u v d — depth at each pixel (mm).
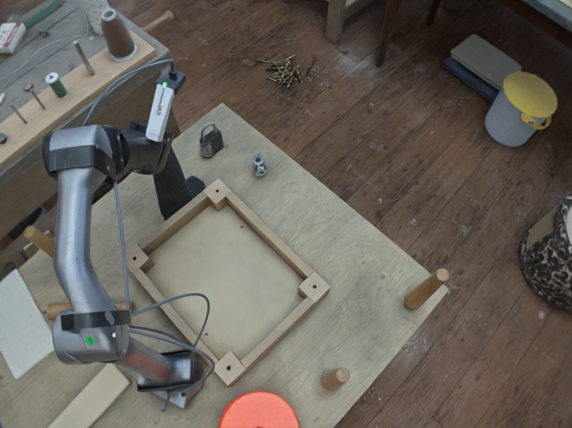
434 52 2131
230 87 2012
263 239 995
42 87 885
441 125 1925
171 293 943
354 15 2244
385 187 1782
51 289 955
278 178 1083
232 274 963
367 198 1760
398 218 1722
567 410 1392
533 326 1530
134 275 914
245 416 801
